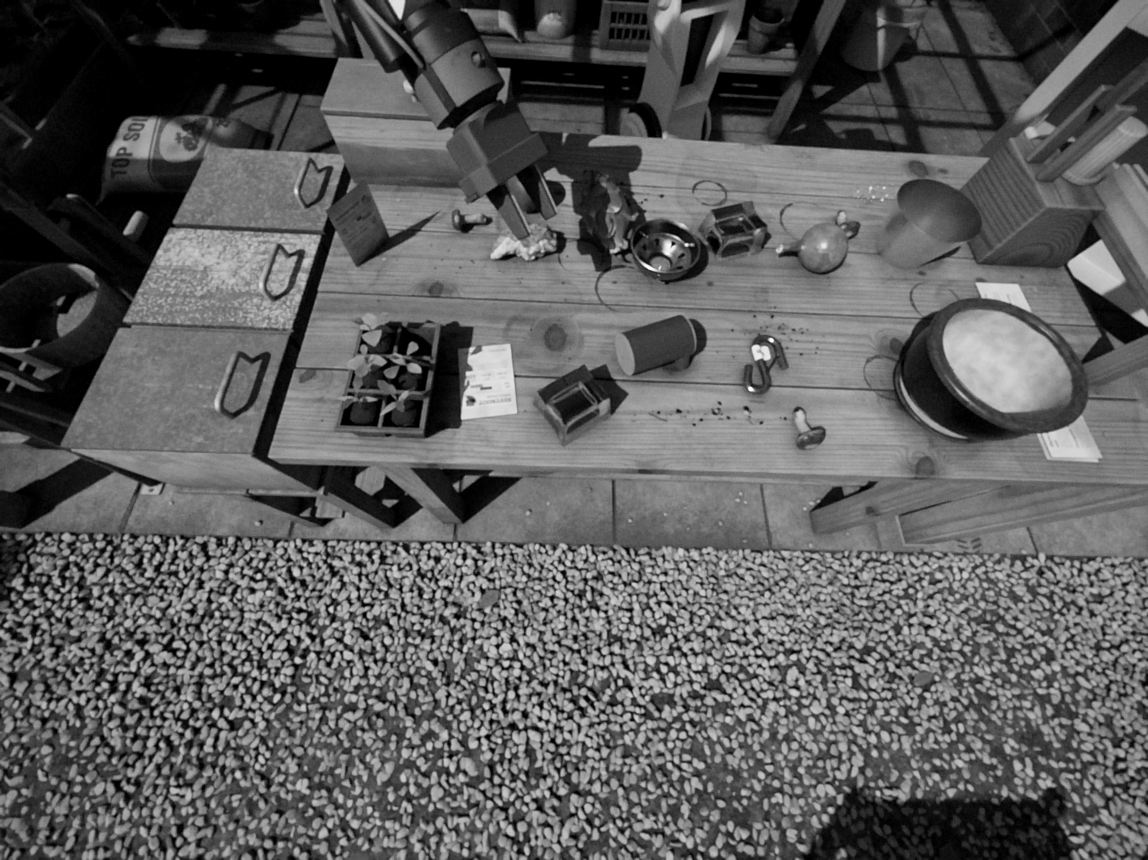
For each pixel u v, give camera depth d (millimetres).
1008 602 1288
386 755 1075
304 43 1802
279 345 717
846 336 710
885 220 759
